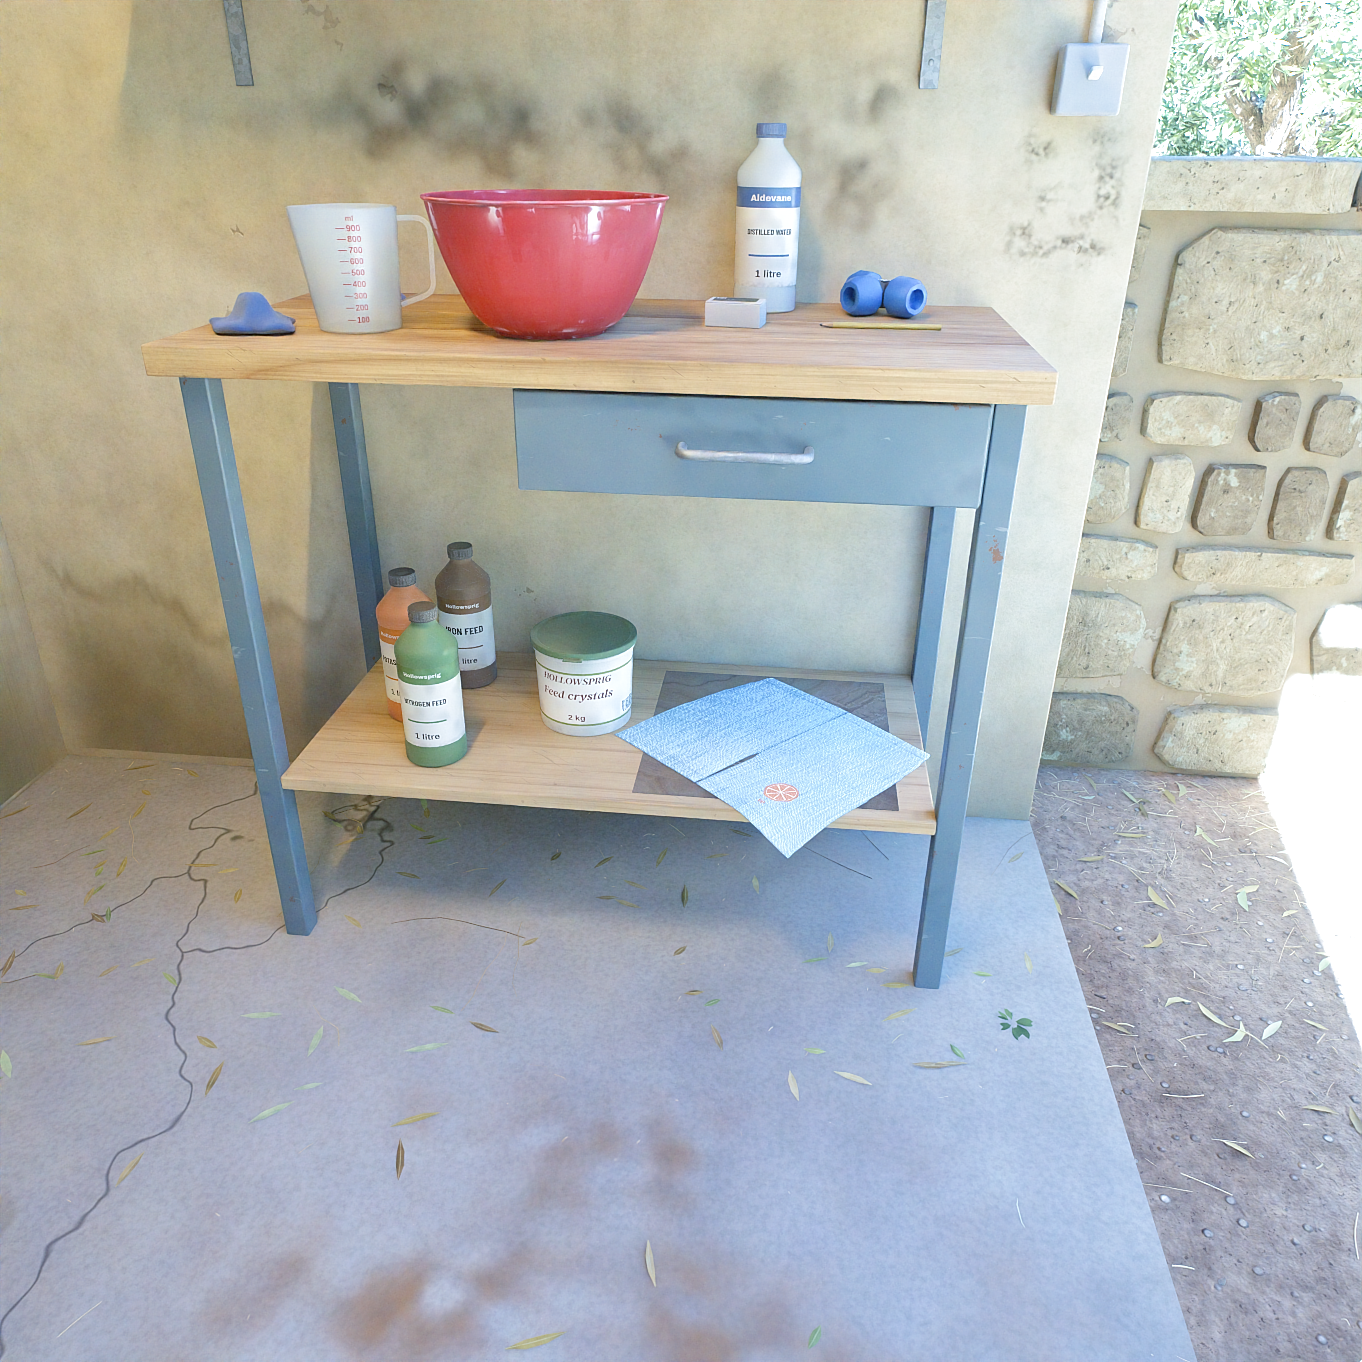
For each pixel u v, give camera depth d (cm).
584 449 122.0
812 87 144.5
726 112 146.9
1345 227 162.6
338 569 184.4
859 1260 116.1
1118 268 150.0
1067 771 206.6
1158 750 202.6
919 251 151.9
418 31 146.8
